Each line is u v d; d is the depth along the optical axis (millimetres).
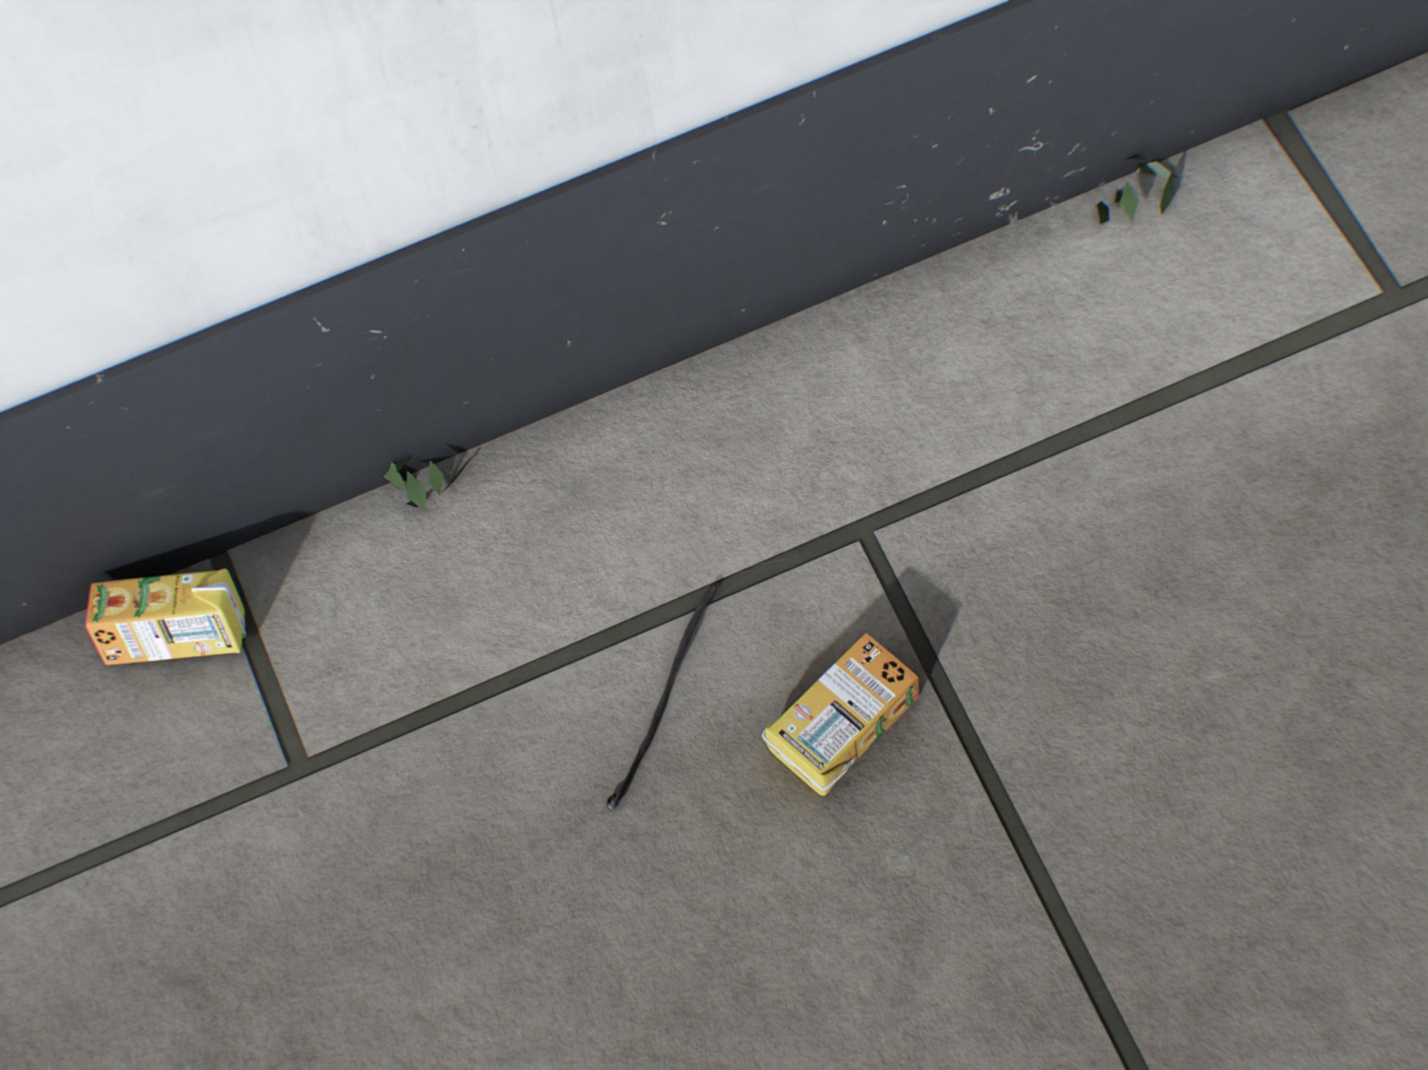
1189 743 1876
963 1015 1806
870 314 2055
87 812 1933
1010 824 1865
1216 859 1837
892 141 1909
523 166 1768
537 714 1933
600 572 1979
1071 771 1875
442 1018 1840
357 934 1872
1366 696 1879
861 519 1980
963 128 1933
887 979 1822
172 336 1770
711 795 1893
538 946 1856
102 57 1515
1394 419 1972
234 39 1547
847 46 1802
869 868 1858
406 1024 1840
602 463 2020
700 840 1879
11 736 1966
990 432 2000
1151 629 1917
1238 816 1849
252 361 1818
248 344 1799
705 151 1824
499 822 1899
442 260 1808
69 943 1890
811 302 2057
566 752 1918
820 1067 1800
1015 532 1961
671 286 1954
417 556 2000
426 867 1889
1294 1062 1771
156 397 1808
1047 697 1902
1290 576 1925
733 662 1937
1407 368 1990
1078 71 1931
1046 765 1879
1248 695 1888
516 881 1878
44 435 1793
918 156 1940
